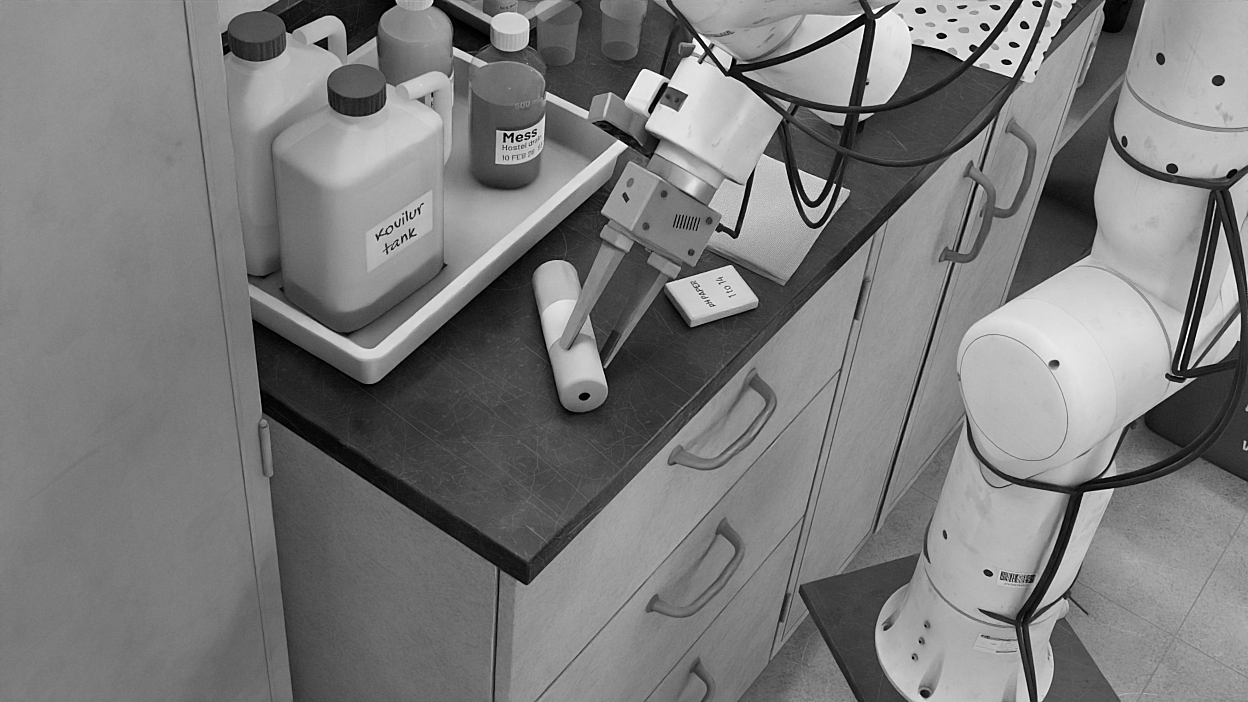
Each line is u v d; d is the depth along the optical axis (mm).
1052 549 1252
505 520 1288
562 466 1333
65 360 1014
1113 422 1144
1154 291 1159
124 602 1193
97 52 915
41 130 907
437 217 1427
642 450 1355
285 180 1333
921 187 1728
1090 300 1147
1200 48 1021
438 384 1387
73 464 1069
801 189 1303
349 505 1386
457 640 1401
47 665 1150
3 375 974
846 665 1427
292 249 1384
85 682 1200
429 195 1397
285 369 1385
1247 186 1092
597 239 1538
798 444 1804
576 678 1534
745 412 1586
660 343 1445
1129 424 1221
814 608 1468
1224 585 2473
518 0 1807
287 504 1455
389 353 1365
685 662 1837
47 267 962
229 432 1204
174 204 1031
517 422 1364
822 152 1663
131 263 1023
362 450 1328
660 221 1346
